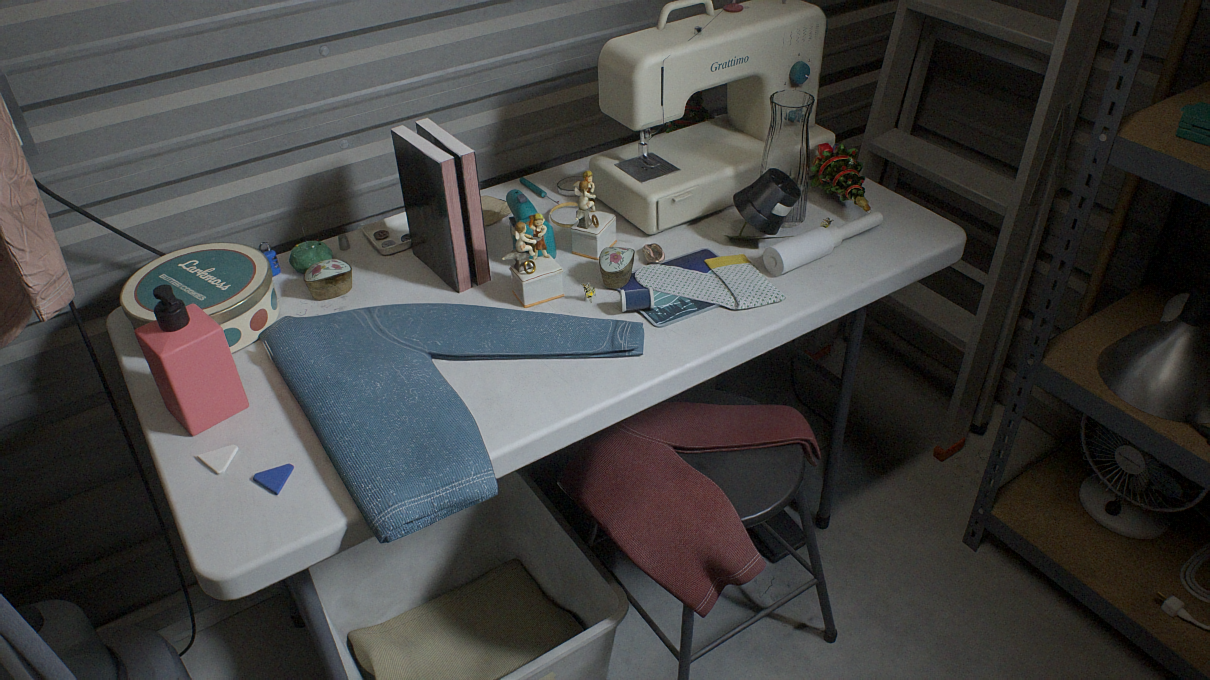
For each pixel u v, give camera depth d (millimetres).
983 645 1670
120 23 1164
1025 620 1710
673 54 1318
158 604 1681
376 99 1414
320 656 1183
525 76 1541
